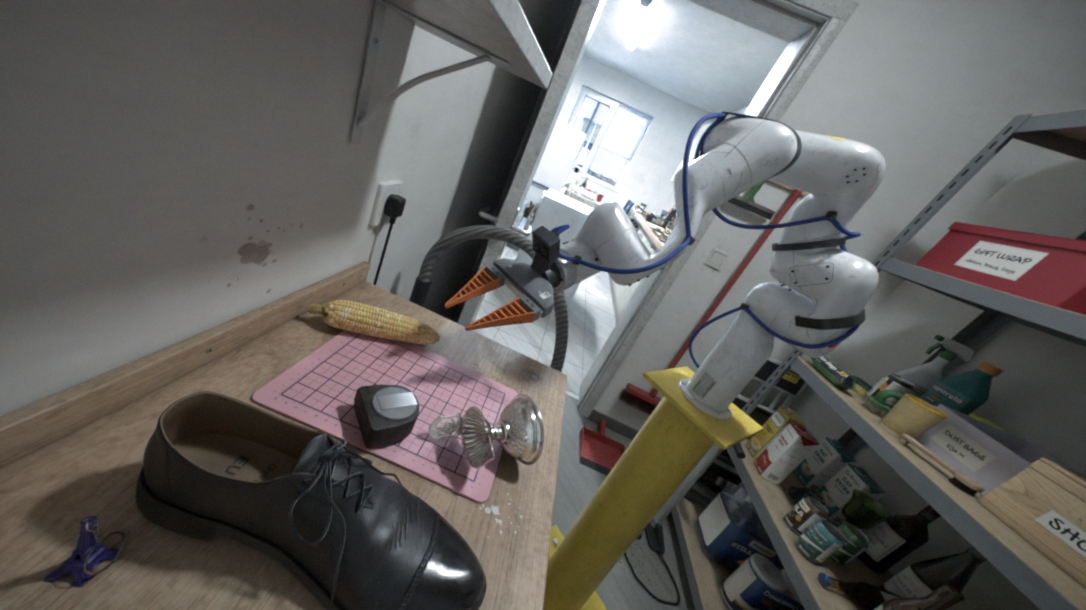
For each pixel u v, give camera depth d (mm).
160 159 333
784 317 743
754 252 1672
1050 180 1397
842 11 1402
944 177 1529
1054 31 1364
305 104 448
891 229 1613
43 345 322
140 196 332
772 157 566
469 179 1206
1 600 271
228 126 374
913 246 1622
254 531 317
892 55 1431
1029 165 1475
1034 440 1138
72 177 289
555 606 1147
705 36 3246
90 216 308
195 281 416
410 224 903
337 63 468
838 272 648
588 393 2173
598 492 1067
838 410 1191
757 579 1342
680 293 1852
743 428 863
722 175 573
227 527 314
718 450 1494
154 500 312
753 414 1858
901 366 1522
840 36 1434
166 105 320
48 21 251
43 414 329
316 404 465
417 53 620
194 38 319
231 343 483
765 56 3141
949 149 1498
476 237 880
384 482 357
